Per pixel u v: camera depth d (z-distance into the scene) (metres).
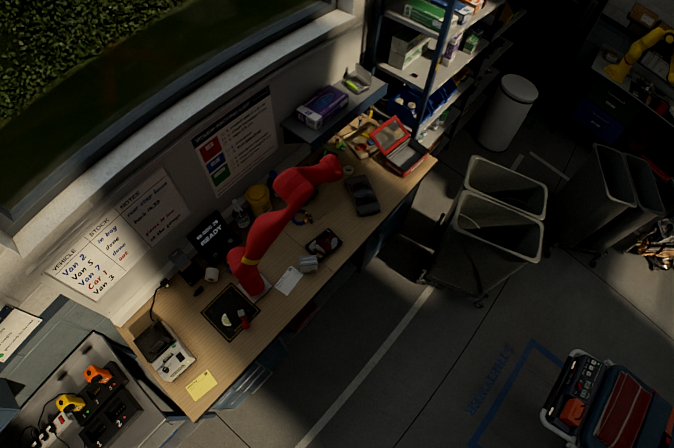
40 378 1.194
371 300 2.427
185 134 1.161
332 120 1.590
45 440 1.093
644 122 2.900
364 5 1.520
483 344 2.301
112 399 1.210
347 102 1.624
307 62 1.439
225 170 1.464
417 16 1.503
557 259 2.637
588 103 2.803
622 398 1.361
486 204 1.831
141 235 1.256
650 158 2.948
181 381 1.329
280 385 2.129
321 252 1.633
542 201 1.847
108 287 1.250
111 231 1.111
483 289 2.158
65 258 0.989
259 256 1.192
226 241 1.605
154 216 1.259
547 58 3.377
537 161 3.128
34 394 1.170
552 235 2.579
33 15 2.957
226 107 1.229
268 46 1.352
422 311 2.402
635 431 1.264
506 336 2.330
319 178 1.145
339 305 2.400
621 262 2.650
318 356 2.231
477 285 2.153
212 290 1.525
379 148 1.823
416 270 2.546
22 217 0.894
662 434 1.281
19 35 2.922
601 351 2.275
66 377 1.278
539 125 3.381
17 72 3.204
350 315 2.371
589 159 2.157
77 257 1.034
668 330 2.350
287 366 2.190
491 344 2.302
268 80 1.315
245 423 2.002
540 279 2.548
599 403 1.390
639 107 2.447
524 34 3.364
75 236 0.990
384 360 2.235
